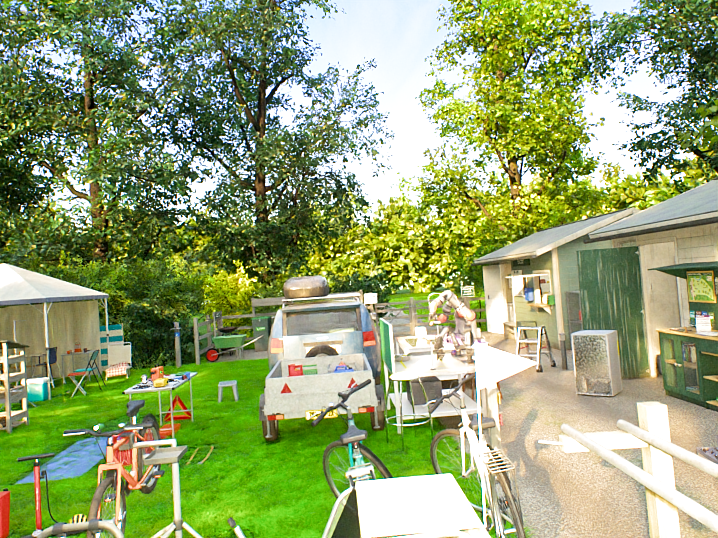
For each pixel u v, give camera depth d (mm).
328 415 6398
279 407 6374
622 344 9248
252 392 10130
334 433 6984
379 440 6508
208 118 19941
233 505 4842
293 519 4589
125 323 14910
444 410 6920
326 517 4512
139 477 4039
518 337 10716
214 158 21475
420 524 2153
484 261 17079
